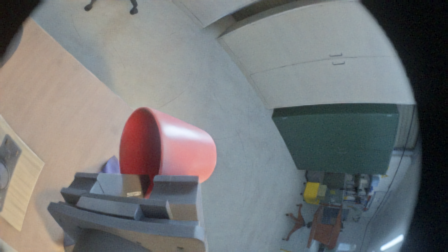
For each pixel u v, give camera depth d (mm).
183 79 1252
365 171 1677
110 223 69
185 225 69
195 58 1312
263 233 2097
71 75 321
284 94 1646
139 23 971
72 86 329
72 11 604
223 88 1520
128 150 234
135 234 68
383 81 697
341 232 4694
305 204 3288
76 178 104
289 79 1447
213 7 1058
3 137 192
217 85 1473
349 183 2840
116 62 920
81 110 355
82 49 751
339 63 947
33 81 246
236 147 1643
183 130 188
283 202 2422
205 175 227
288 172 2467
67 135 335
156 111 177
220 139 1508
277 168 2205
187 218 90
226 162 1563
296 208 2879
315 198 2640
